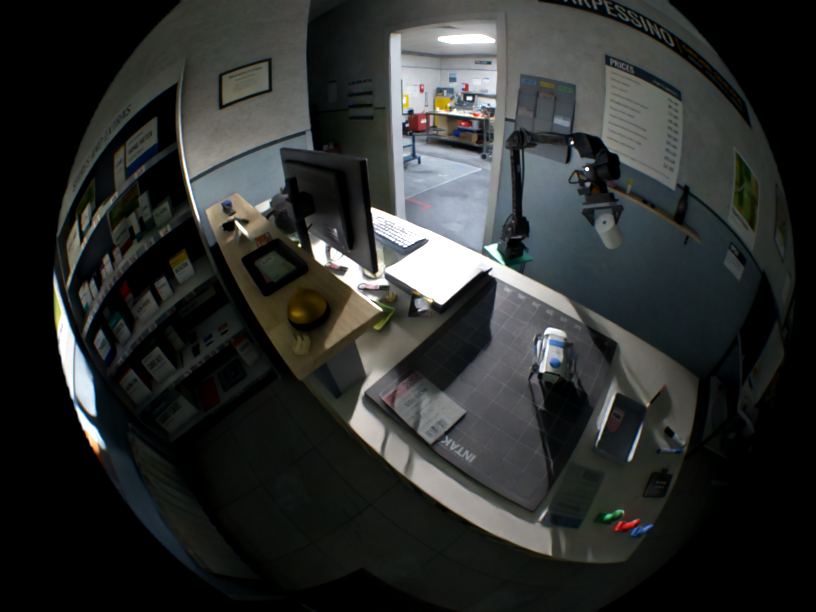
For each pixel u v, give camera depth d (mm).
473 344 677
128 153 332
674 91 571
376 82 2106
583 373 587
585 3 531
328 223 701
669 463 303
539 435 479
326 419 1371
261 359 1497
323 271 612
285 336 464
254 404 1377
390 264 933
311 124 3063
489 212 2115
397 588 542
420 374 612
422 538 846
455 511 368
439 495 398
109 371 383
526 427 498
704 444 547
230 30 479
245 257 636
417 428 509
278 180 1331
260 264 623
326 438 1278
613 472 366
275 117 1110
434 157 5254
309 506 933
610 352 625
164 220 700
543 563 589
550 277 2021
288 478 1044
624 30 517
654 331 1485
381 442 487
